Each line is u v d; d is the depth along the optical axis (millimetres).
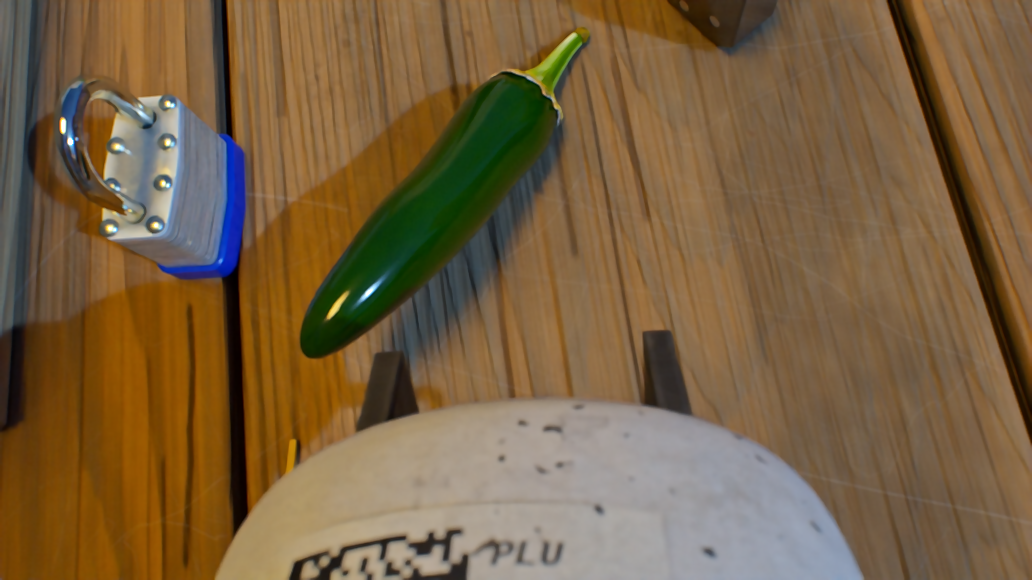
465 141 187
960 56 215
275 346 217
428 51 236
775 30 224
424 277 174
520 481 71
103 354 222
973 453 187
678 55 225
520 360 207
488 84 202
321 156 231
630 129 221
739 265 207
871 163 210
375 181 227
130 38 251
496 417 79
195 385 216
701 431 81
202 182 208
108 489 211
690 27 227
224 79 251
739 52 223
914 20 221
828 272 203
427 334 212
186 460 211
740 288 205
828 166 211
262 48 244
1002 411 189
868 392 194
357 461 79
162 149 196
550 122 205
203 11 250
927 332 196
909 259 202
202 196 208
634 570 63
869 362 196
